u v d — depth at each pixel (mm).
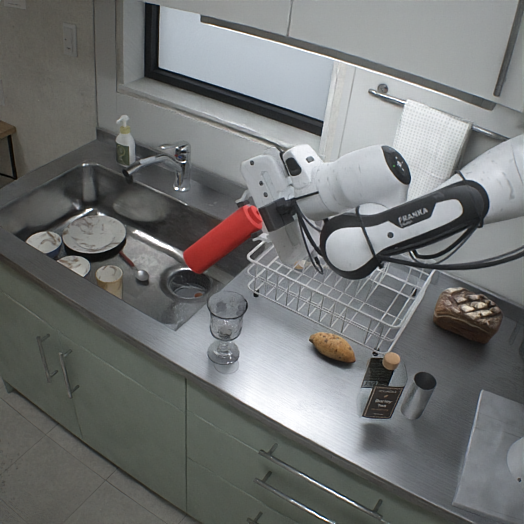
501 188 717
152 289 1671
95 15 1702
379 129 1396
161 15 1732
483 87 874
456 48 865
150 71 1833
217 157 1732
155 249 1821
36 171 1774
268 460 1253
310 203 912
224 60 1697
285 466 1150
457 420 1161
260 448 1244
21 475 1798
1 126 2240
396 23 898
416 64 917
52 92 2012
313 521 1295
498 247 1374
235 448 1303
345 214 813
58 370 1645
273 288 1410
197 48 1727
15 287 1526
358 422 1139
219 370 1214
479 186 719
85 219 1880
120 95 1822
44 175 1759
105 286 1541
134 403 1468
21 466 1826
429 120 1250
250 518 1390
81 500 1763
